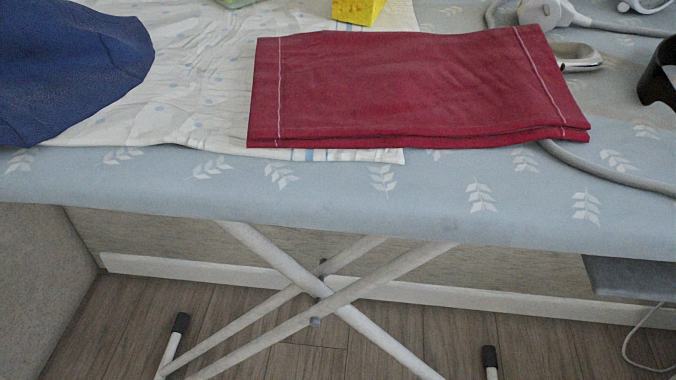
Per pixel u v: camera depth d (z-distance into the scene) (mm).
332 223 290
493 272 1150
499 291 1203
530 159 311
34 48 343
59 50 354
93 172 297
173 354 1136
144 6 464
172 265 1264
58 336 1173
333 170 301
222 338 914
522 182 295
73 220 1187
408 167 304
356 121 318
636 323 1219
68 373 1119
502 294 1200
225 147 311
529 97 334
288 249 1175
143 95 355
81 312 1234
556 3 412
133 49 388
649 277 326
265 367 1136
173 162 304
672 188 284
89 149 312
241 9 463
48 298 1123
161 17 447
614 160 312
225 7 465
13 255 999
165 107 344
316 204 285
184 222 1143
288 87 348
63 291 1178
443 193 288
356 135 308
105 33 394
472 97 344
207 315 1233
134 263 1277
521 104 329
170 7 464
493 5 465
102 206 304
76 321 1216
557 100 336
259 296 1276
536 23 403
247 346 780
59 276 1157
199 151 312
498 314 1247
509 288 1191
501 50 383
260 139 310
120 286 1293
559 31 442
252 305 1256
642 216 276
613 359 1163
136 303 1256
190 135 316
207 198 289
